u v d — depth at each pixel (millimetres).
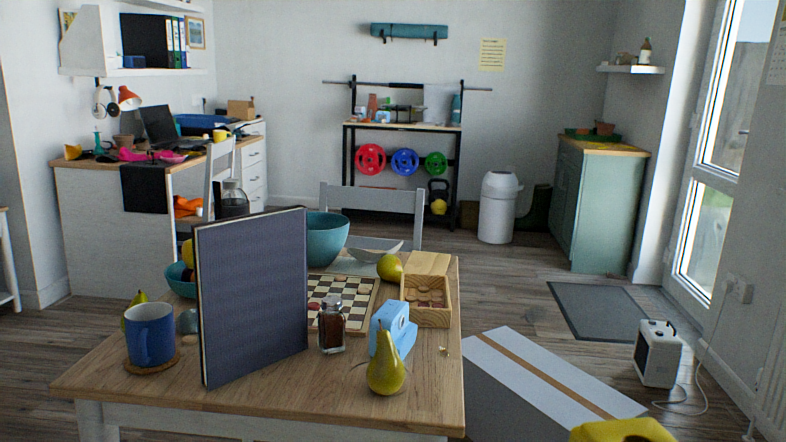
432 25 4202
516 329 2745
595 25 4218
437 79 4454
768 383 1803
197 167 3669
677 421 2066
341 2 4364
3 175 2565
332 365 989
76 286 2903
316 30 4445
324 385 927
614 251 3502
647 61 3231
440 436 875
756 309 2124
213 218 2934
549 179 4587
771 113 2114
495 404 1776
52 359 2301
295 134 4706
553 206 4180
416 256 1532
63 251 2894
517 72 4374
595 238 3491
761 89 2192
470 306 2987
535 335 2691
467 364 1879
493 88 4428
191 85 4207
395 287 1349
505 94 4431
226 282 873
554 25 4248
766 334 2050
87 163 2695
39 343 2423
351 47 4454
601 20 4204
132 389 893
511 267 3607
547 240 4220
